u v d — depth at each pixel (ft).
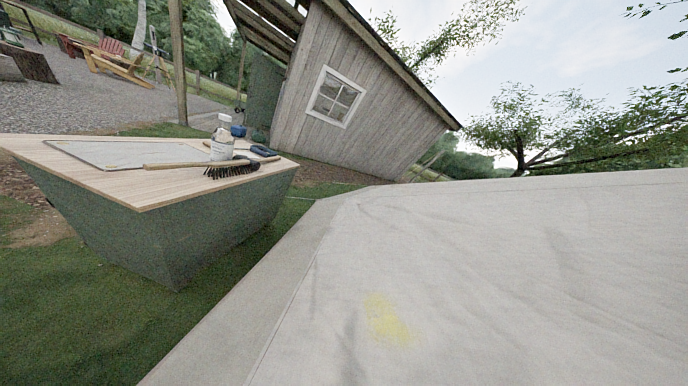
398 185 6.007
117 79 12.063
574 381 0.698
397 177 16.966
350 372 0.859
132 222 1.286
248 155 2.553
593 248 1.330
